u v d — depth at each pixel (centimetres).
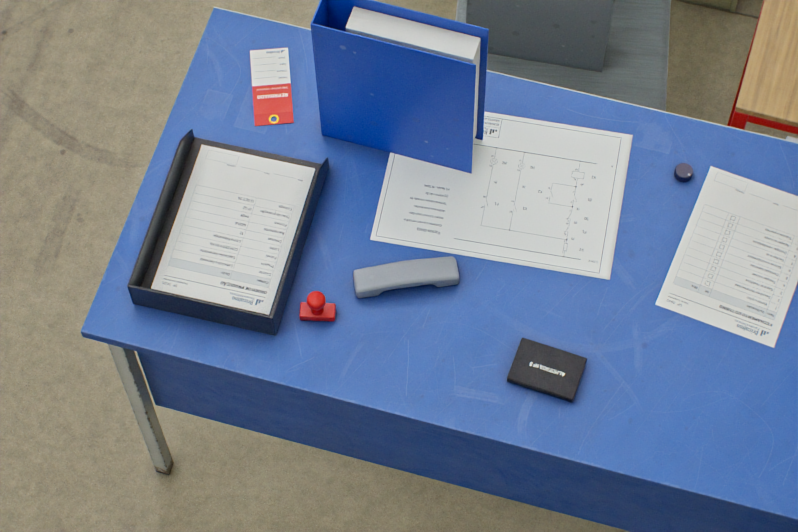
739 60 411.2
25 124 405.1
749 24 415.9
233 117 318.3
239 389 317.8
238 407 326.1
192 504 362.2
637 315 299.1
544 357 293.8
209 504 362.1
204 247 305.4
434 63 284.7
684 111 404.9
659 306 299.9
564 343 296.9
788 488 284.5
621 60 355.5
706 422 290.0
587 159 313.4
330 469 365.4
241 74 322.5
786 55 322.3
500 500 361.9
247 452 367.3
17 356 378.0
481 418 290.7
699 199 309.3
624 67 354.7
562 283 302.1
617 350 296.2
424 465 325.2
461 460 317.6
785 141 314.7
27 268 387.9
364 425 315.9
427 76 288.7
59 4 420.6
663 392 292.5
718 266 303.2
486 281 302.4
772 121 318.0
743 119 320.0
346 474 364.9
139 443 368.5
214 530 359.5
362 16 289.4
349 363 295.6
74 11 419.6
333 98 304.0
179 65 412.2
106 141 402.8
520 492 323.4
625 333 297.6
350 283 302.5
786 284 301.5
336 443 328.2
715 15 417.2
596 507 319.1
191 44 414.9
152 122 405.0
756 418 290.2
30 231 392.1
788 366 294.5
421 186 311.2
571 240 305.9
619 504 314.6
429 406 291.8
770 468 286.2
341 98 303.2
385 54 286.8
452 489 363.1
